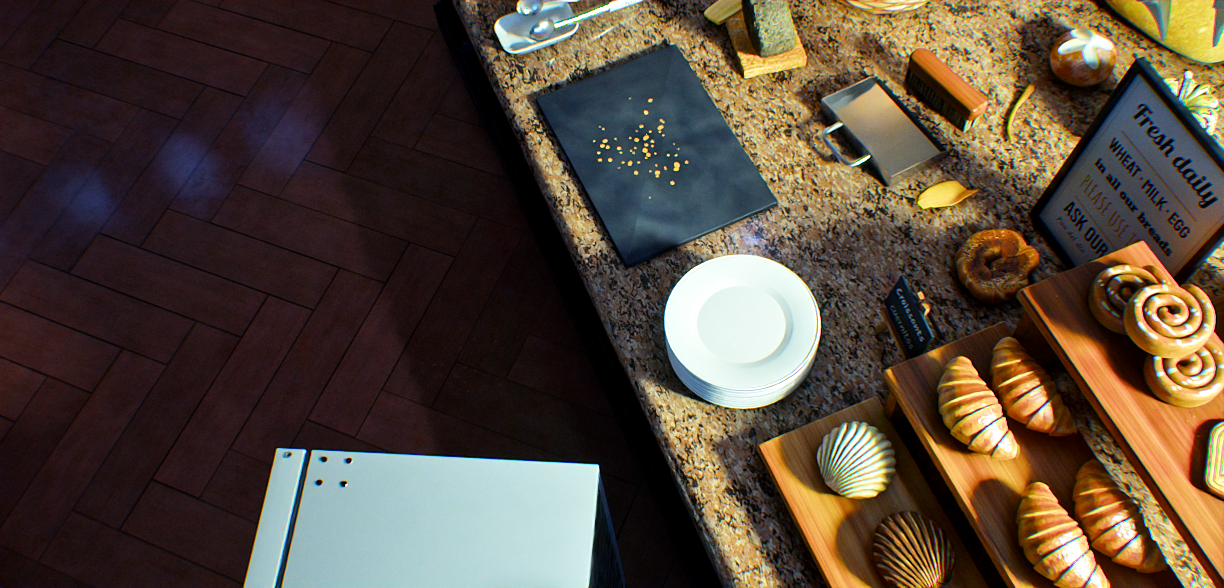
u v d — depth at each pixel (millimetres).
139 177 2918
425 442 2506
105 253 2810
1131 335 1253
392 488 1551
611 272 1618
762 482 1452
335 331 2658
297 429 2542
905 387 1378
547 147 1734
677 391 1522
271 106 3003
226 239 2806
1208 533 1189
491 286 2688
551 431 2498
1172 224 1379
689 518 2258
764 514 1431
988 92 1727
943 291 1567
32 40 3179
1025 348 1414
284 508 1548
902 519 1341
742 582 1392
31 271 2800
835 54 1783
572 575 1476
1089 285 1339
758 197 1651
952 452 1334
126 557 2424
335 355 2627
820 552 1368
